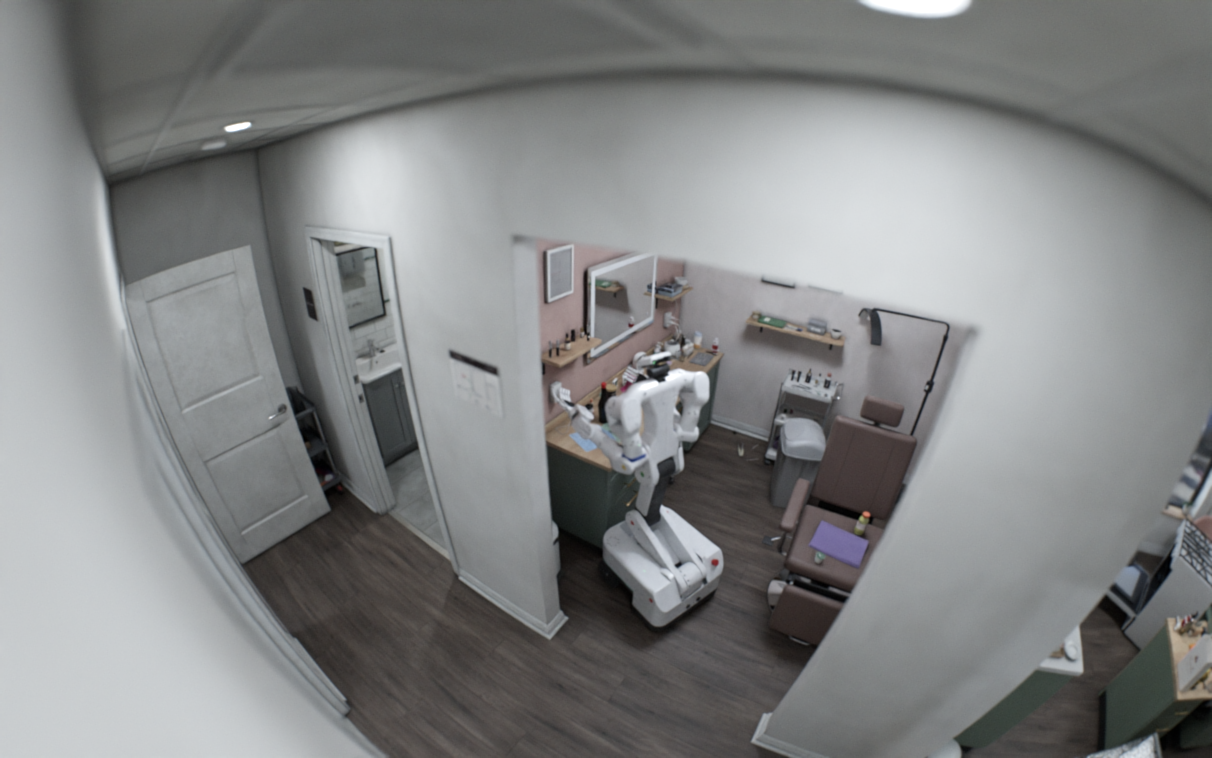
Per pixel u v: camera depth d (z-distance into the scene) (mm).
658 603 2175
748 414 4102
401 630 2176
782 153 866
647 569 2309
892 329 3158
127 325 1069
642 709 1895
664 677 2064
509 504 1914
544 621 2237
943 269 779
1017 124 594
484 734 1705
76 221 274
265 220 2441
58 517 74
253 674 307
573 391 2873
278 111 1035
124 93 323
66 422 127
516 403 1614
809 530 2336
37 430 79
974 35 339
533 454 1745
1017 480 813
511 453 1751
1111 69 225
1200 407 467
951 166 699
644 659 2163
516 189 1261
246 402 2238
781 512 3223
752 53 673
